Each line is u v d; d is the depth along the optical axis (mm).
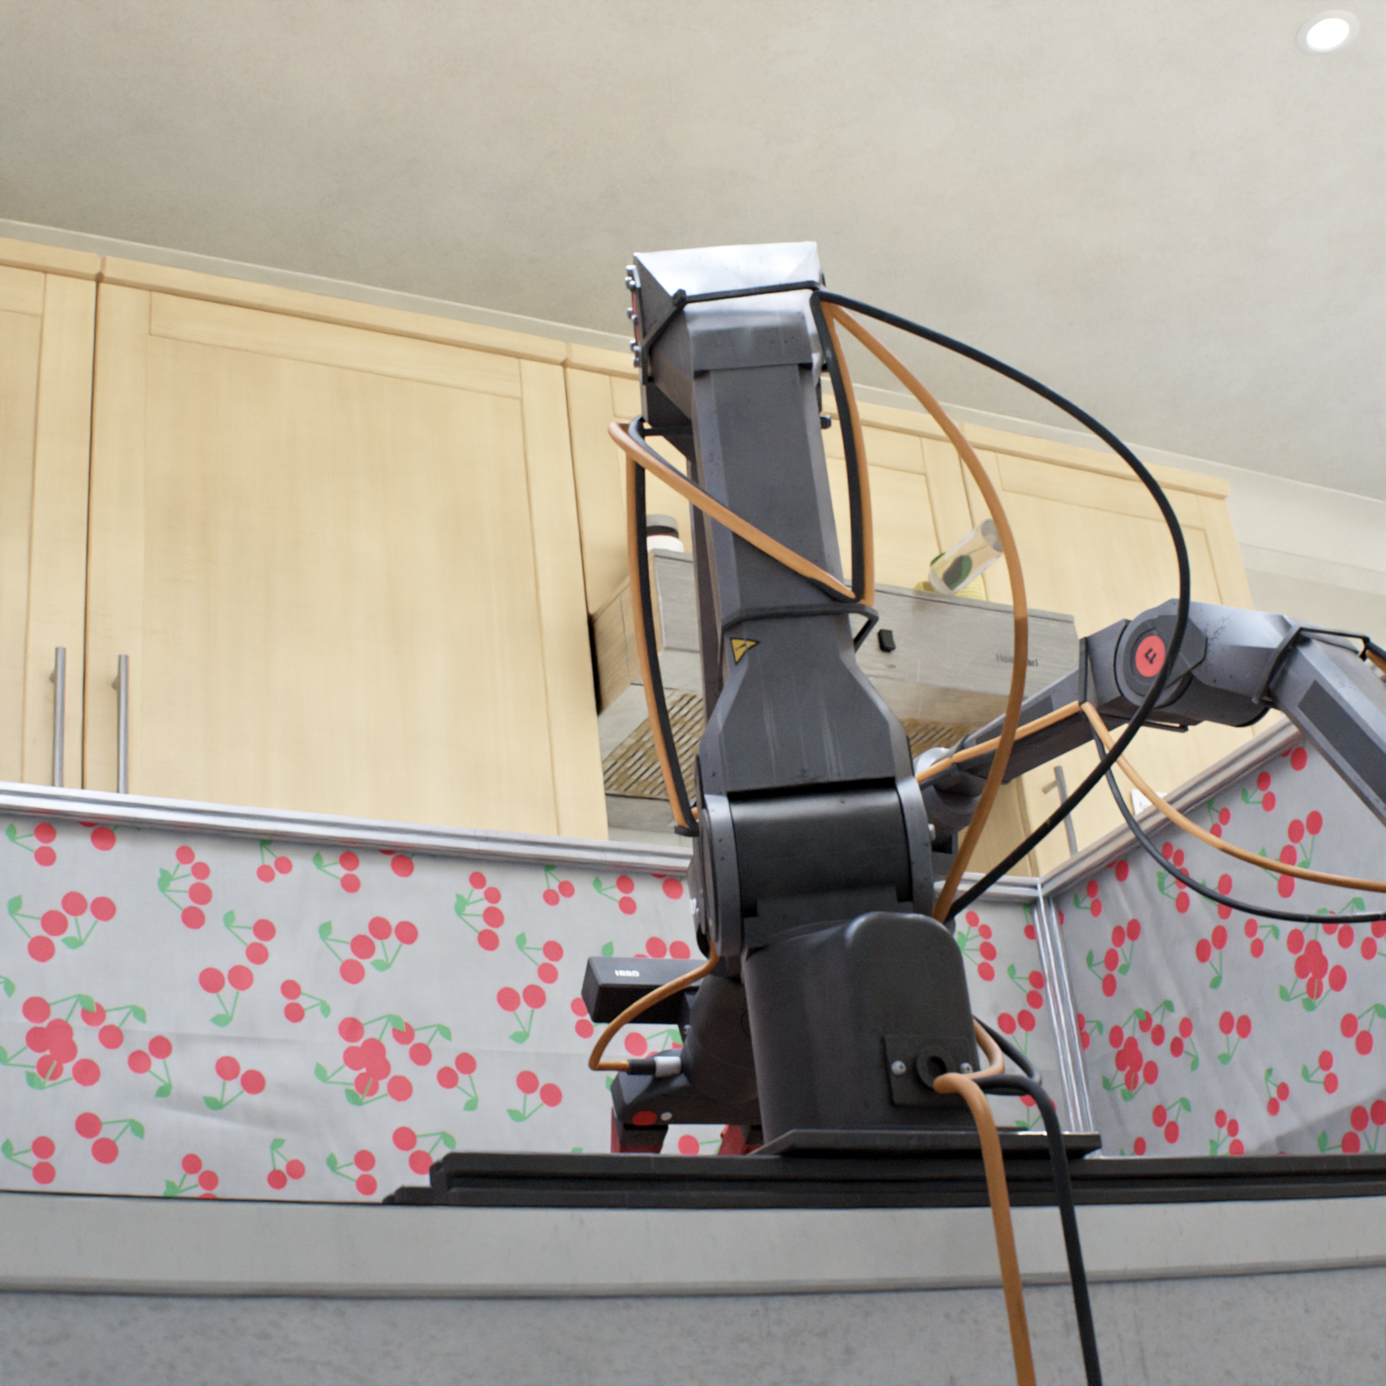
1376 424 3540
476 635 2483
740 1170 687
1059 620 2682
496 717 2445
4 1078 1569
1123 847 1991
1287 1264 759
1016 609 852
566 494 2629
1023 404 3381
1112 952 2008
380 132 2653
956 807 1394
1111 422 3455
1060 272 3072
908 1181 718
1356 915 1056
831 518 864
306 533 2439
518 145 2706
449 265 2914
